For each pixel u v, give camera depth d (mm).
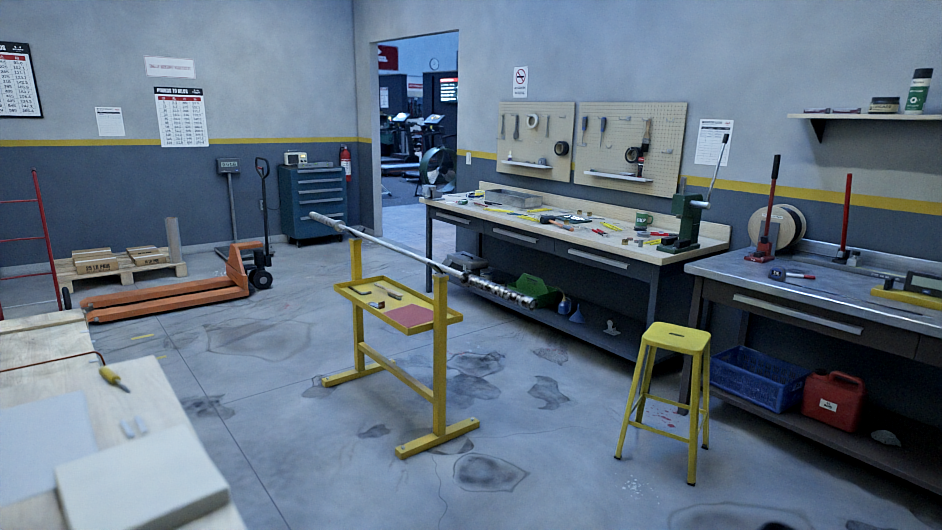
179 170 6130
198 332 4244
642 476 2689
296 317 4570
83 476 1175
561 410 3248
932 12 2647
